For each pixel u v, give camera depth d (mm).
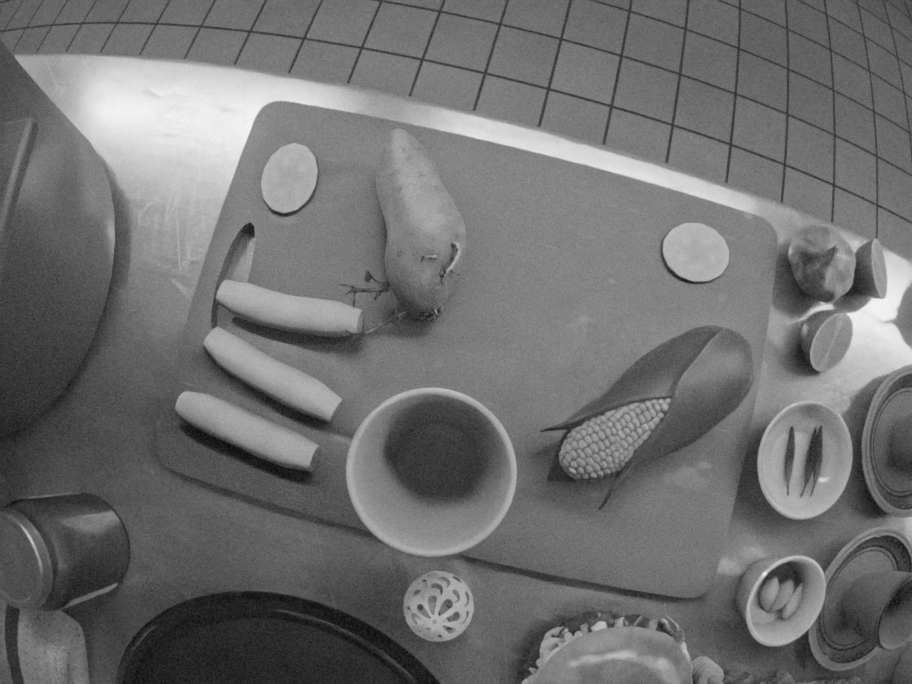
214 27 1467
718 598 412
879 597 345
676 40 1462
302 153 443
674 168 460
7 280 296
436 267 390
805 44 1474
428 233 385
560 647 362
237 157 459
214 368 424
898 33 1505
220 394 421
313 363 424
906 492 414
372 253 436
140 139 463
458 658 406
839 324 412
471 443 403
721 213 441
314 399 401
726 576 414
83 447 426
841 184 1409
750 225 440
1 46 273
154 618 388
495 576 415
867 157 1423
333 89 468
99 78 473
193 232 451
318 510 410
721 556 416
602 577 404
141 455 426
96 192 407
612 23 1467
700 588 402
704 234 435
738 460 415
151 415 430
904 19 1521
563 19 1467
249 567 415
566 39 1458
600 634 350
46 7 1505
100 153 461
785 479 419
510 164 446
